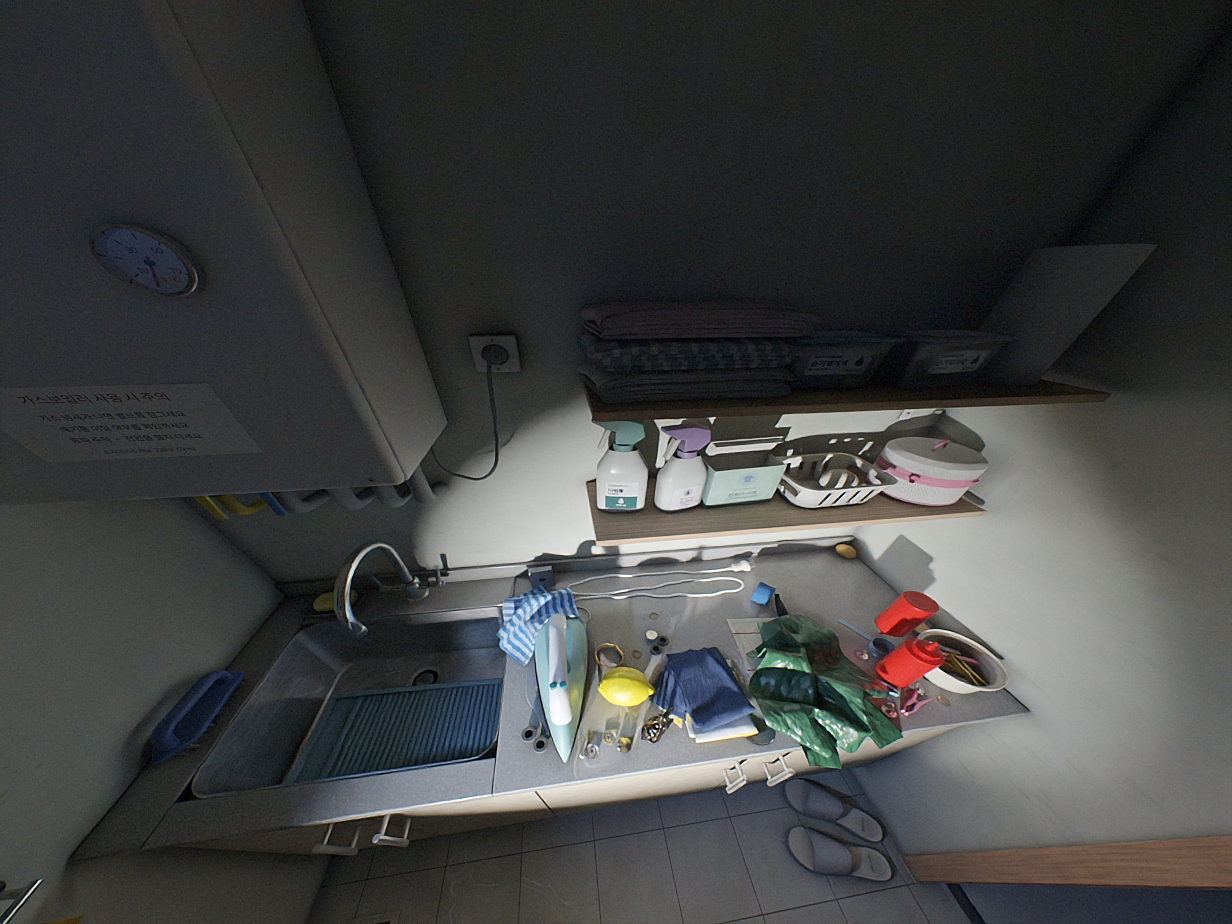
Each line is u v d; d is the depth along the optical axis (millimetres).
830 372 522
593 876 964
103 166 238
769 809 1088
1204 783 496
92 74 213
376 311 423
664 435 738
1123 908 919
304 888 895
